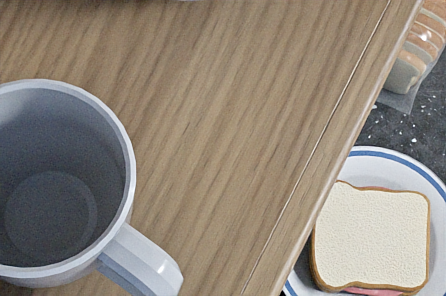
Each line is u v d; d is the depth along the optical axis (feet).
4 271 1.040
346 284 3.484
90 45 1.318
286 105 1.300
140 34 1.325
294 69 1.315
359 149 3.703
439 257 3.609
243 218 1.255
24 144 1.203
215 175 1.270
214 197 1.262
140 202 1.258
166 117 1.292
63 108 1.142
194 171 1.271
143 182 1.265
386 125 3.801
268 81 1.310
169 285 1.071
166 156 1.276
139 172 1.269
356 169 3.695
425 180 3.680
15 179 1.224
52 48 1.316
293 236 1.250
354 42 1.329
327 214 3.553
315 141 1.287
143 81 1.305
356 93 1.308
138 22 1.330
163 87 1.303
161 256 1.067
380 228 3.538
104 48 1.317
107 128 1.113
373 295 3.524
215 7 1.339
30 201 1.231
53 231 1.221
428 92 3.845
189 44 1.322
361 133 3.789
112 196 1.194
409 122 3.807
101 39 1.321
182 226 1.250
